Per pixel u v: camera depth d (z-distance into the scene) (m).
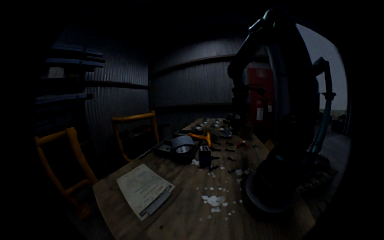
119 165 1.099
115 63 1.134
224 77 1.639
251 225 0.052
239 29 1.103
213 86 1.785
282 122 0.083
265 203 0.071
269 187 0.075
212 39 1.457
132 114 1.881
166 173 0.257
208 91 1.851
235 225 0.066
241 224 0.064
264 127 1.393
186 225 0.083
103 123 1.095
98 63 0.530
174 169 0.282
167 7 1.097
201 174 0.252
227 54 1.463
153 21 1.550
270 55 0.954
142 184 0.185
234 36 1.236
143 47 1.765
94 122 0.884
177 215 0.107
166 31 1.810
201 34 1.505
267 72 1.116
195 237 0.054
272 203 0.059
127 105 1.714
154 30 1.802
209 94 1.848
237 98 0.255
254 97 1.376
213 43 1.488
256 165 0.236
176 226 0.079
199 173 0.258
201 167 0.290
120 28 0.773
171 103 2.303
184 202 0.146
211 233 0.060
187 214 0.111
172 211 0.117
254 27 0.070
